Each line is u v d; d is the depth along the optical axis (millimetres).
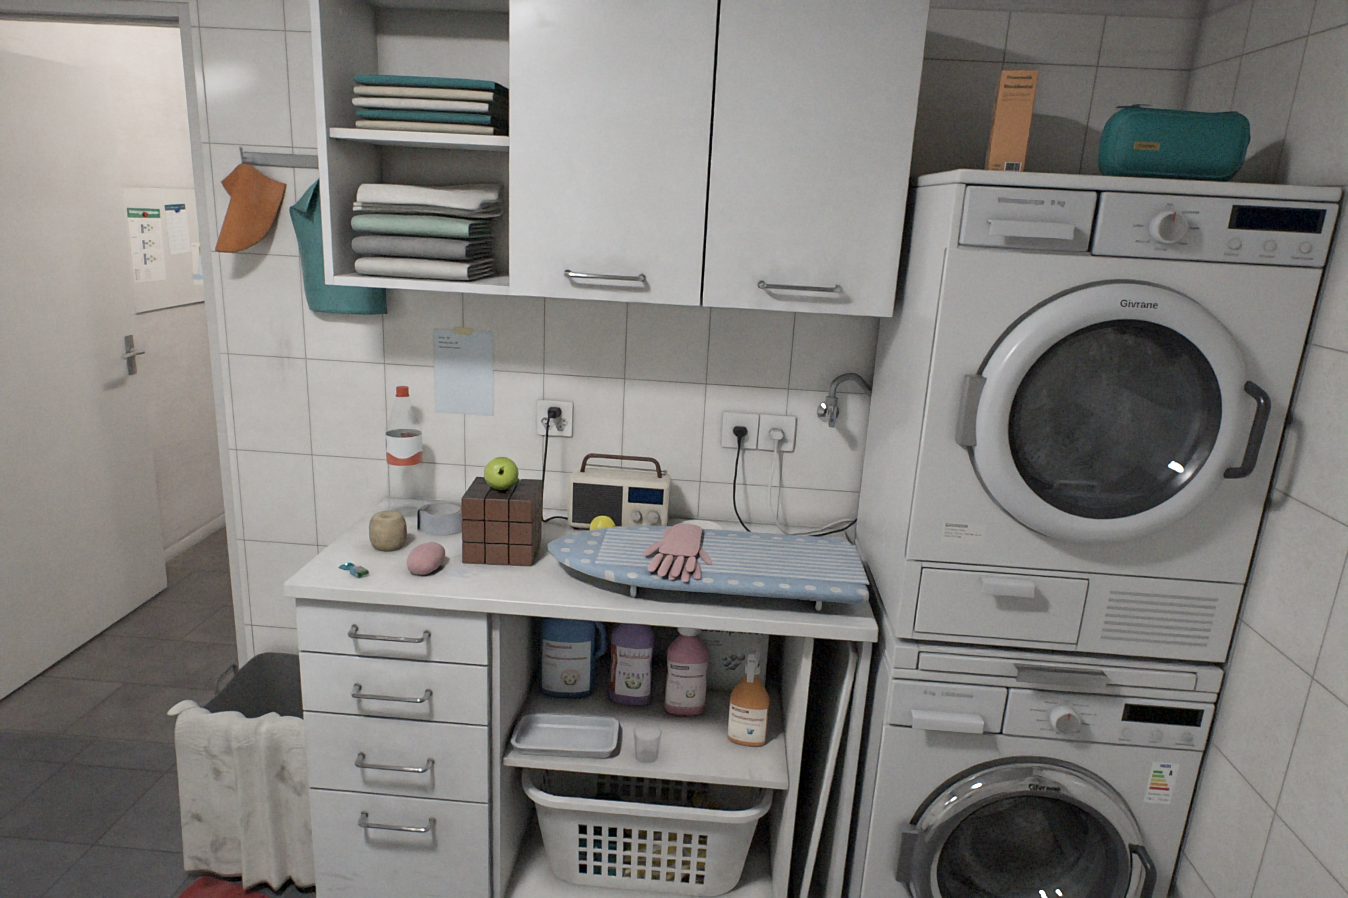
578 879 2035
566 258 1746
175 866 2192
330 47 1728
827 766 1848
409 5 1884
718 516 2211
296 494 2271
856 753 1799
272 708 2407
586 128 1678
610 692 2105
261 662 2361
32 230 2829
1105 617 1586
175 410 3919
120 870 2170
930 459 1527
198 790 2088
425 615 1756
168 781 2499
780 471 2169
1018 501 1488
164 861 2206
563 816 1957
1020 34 1874
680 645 2022
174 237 3810
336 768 1868
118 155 3449
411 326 2132
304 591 1738
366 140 1801
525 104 1674
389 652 1784
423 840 1903
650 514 2052
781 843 1922
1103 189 1391
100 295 3156
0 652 2813
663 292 1752
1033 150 1933
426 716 1819
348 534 1999
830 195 1681
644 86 1651
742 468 2173
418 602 1728
